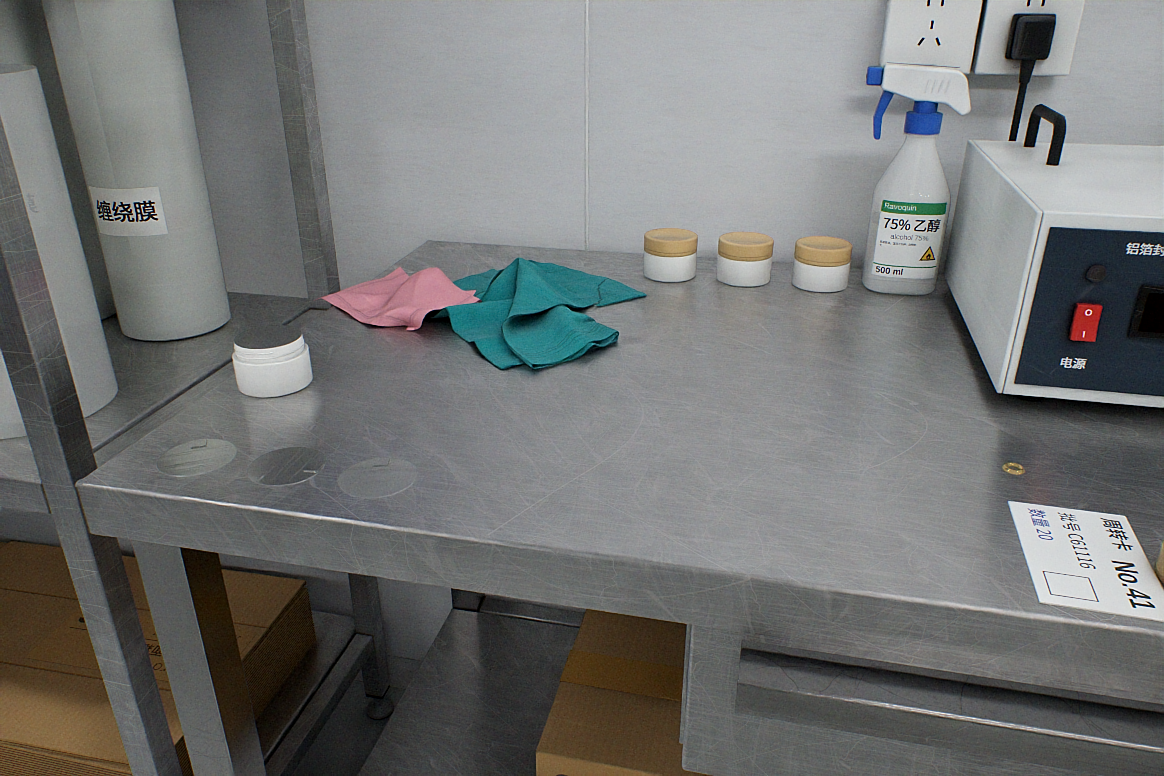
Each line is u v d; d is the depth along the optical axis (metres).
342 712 1.380
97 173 0.900
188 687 0.653
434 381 0.710
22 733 0.992
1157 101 0.870
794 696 0.471
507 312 0.832
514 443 0.614
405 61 1.029
